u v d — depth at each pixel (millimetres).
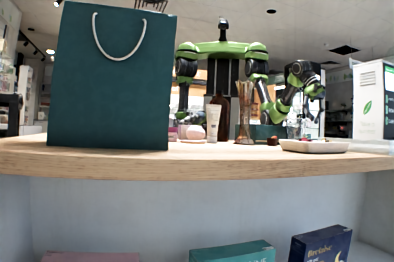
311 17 3859
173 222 692
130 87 492
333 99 6808
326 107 6963
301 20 4033
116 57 482
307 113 960
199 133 900
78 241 612
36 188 583
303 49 5527
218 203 732
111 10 480
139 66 497
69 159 340
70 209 609
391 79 1029
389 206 815
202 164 399
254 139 925
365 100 1099
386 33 3912
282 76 5164
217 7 3883
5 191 428
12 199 462
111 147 477
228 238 742
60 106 445
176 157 404
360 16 3499
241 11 3963
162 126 514
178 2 3783
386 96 1011
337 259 645
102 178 354
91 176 349
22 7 3730
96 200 630
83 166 346
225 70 1698
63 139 446
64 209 604
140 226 664
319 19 3884
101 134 471
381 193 859
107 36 476
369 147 656
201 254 543
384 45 4483
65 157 338
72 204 611
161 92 513
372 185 906
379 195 866
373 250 817
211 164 404
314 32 4466
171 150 520
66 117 447
